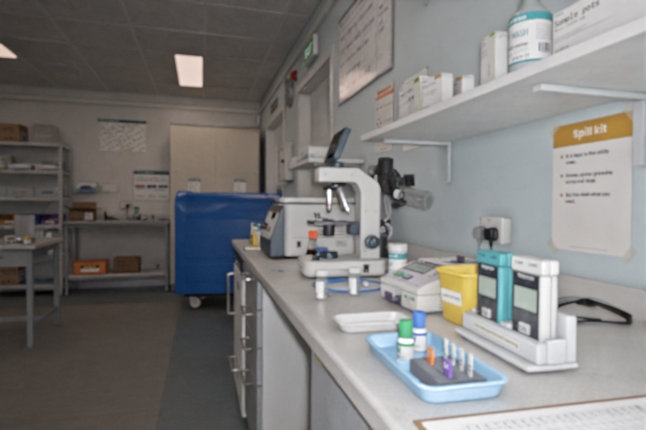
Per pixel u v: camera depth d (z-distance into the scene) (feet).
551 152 3.615
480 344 2.232
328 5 9.610
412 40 5.986
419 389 1.636
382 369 1.959
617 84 2.627
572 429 1.420
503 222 4.045
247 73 16.600
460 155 4.881
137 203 19.647
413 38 5.958
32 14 11.515
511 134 4.080
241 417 7.668
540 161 3.732
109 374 9.560
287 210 5.853
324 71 10.741
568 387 1.776
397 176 4.944
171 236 18.204
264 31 12.559
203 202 15.345
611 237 3.083
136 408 7.982
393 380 1.837
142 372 9.684
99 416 7.674
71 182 18.917
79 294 17.914
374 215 4.603
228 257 15.423
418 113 3.718
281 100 15.696
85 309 15.392
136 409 7.943
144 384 9.042
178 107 19.940
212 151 18.567
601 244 3.160
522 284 2.076
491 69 3.080
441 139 4.864
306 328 2.670
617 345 2.316
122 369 9.852
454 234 4.997
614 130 3.060
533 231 3.811
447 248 5.139
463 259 3.296
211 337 12.251
